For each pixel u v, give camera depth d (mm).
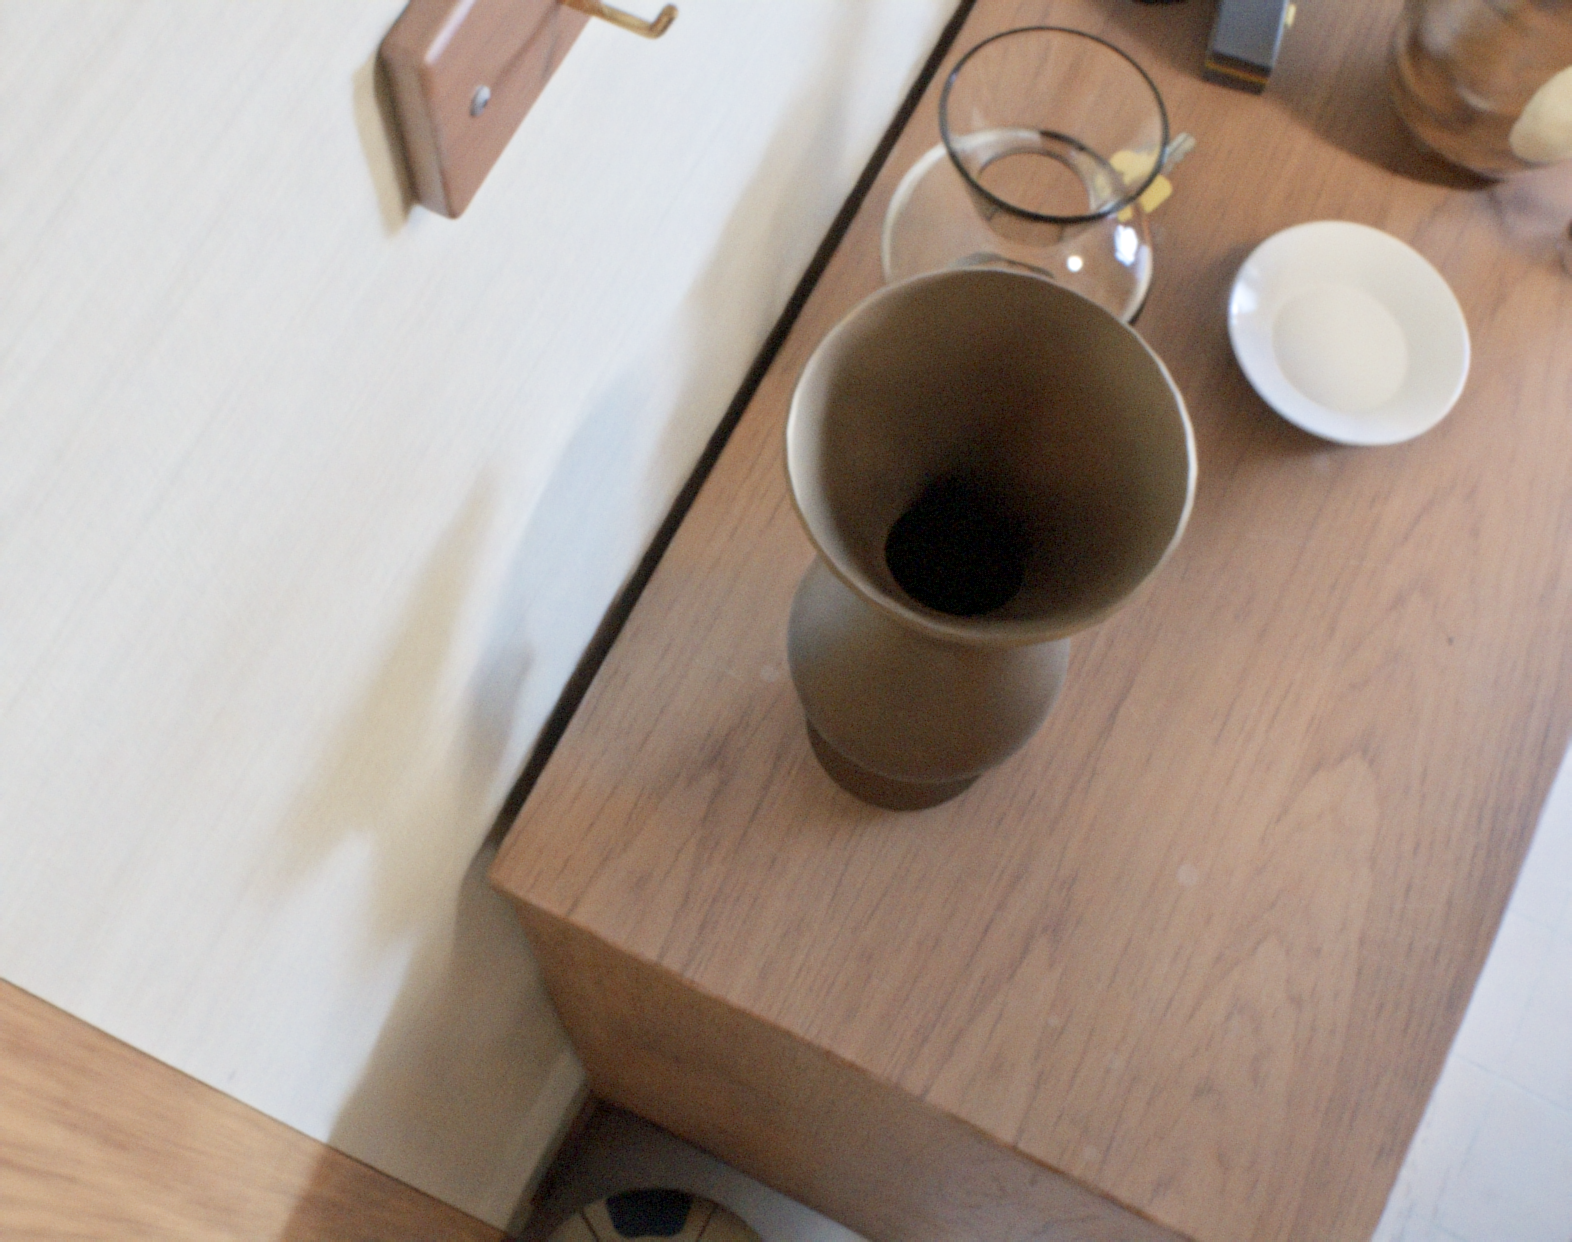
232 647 463
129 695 420
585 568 760
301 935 630
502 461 595
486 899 878
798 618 705
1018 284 579
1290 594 818
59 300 319
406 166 425
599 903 790
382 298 448
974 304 586
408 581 565
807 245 865
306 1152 778
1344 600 816
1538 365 845
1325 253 845
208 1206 675
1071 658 813
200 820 496
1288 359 841
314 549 483
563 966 981
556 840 799
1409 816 788
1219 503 831
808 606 697
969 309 588
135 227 330
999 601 753
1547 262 861
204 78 327
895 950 781
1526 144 809
